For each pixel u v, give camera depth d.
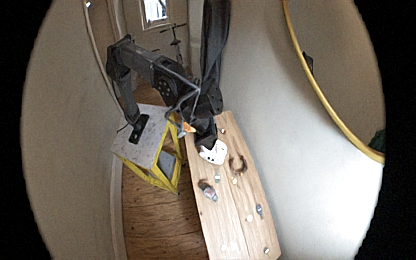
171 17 1.657
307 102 0.208
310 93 0.191
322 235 0.101
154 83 0.234
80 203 0.356
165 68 0.194
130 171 1.212
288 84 0.269
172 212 1.022
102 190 0.713
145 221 0.923
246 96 0.544
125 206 0.964
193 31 1.468
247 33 0.398
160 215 0.988
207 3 0.471
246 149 0.559
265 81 0.380
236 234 0.346
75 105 0.460
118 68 0.248
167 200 1.087
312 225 0.159
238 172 0.493
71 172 0.346
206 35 0.680
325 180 0.146
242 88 0.566
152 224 0.920
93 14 0.588
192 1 1.151
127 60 0.212
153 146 0.530
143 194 1.086
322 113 0.159
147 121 0.613
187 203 1.089
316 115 0.181
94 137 0.744
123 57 0.208
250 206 0.407
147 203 1.038
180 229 0.931
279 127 0.348
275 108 0.355
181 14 1.681
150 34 1.769
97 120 0.820
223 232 0.354
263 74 0.381
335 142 0.119
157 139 0.553
